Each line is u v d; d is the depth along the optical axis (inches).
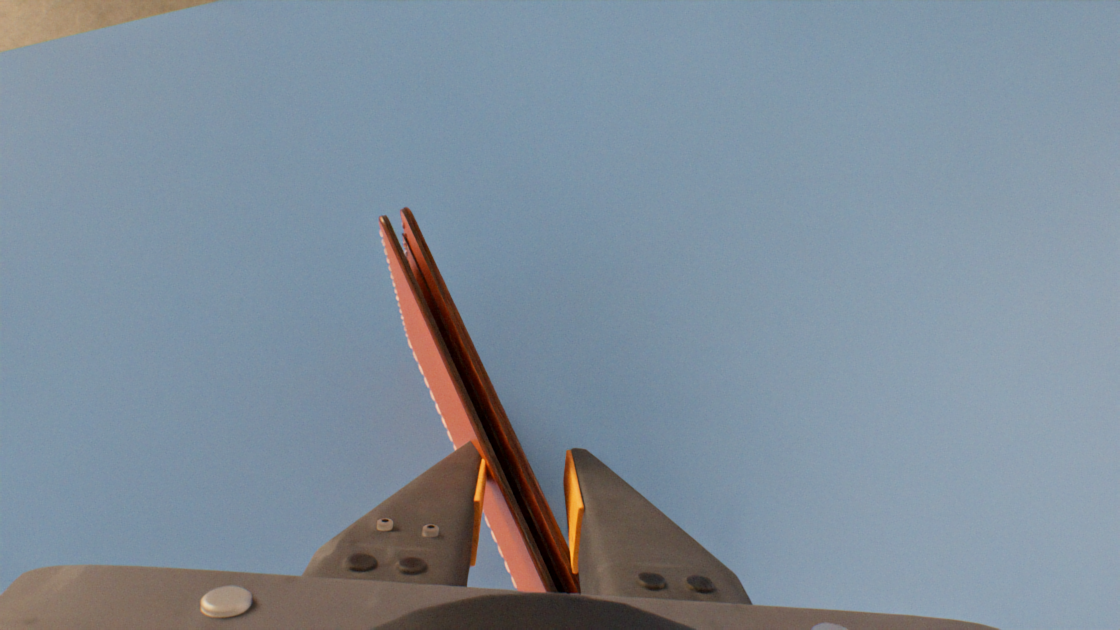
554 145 12.00
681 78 12.72
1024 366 11.22
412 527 5.13
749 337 11.02
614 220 11.57
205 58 12.07
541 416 10.31
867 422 10.68
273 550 9.38
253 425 9.94
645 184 11.87
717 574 4.83
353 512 9.63
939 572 9.97
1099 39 13.91
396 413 10.16
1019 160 12.68
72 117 11.46
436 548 4.83
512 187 11.64
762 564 9.82
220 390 10.08
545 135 12.06
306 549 9.42
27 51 11.84
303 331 10.48
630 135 12.19
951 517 10.26
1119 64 13.72
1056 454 10.74
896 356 11.11
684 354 10.84
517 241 11.30
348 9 12.68
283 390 10.15
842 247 11.74
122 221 10.88
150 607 3.57
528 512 7.10
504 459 7.25
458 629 2.51
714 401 10.61
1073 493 10.54
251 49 12.21
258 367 10.24
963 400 10.93
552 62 12.62
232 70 12.02
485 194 11.55
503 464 7.49
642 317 11.00
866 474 10.39
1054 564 10.14
